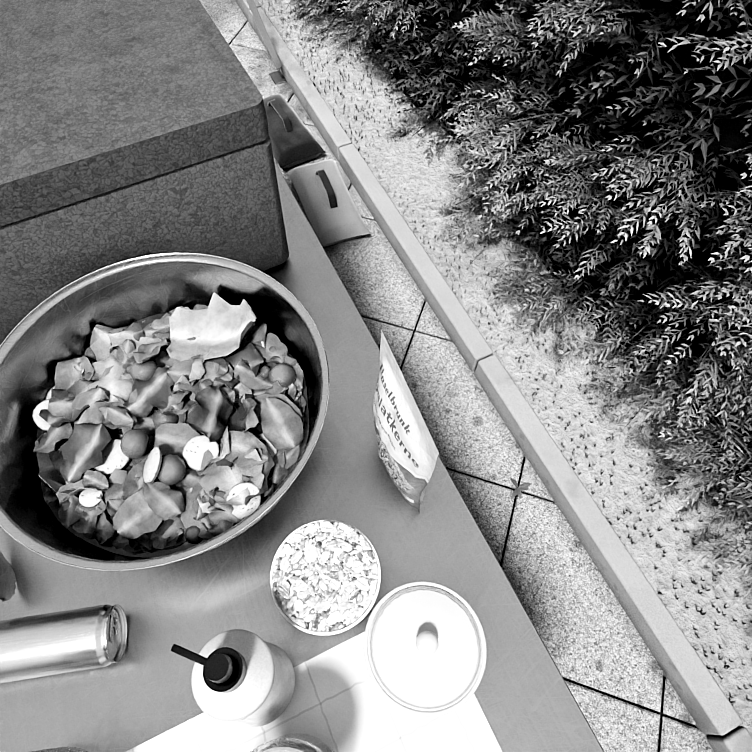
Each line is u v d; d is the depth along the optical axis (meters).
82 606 0.609
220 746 0.545
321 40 2.504
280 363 0.658
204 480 0.588
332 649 0.587
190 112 0.609
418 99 2.210
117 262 0.692
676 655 1.236
